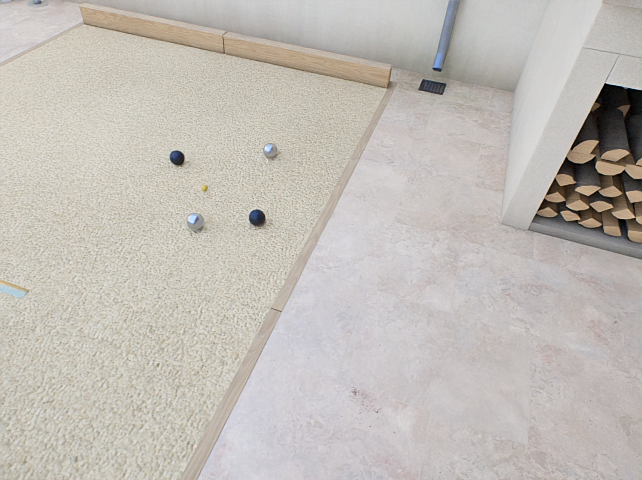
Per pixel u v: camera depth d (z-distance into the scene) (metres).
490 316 1.700
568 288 1.815
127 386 1.438
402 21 2.897
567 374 1.547
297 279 1.775
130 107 2.588
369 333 1.621
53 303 1.641
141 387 1.438
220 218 1.992
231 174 2.211
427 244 1.946
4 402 1.383
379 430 1.382
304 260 1.845
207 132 2.452
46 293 1.670
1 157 2.212
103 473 1.260
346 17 2.997
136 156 2.272
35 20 3.358
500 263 1.891
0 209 1.962
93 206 2.004
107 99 2.636
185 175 2.187
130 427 1.351
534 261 1.909
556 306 1.748
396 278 1.805
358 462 1.315
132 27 3.227
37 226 1.903
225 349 1.547
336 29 3.073
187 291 1.708
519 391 1.495
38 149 2.271
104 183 2.116
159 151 2.311
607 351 1.619
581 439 1.395
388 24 2.938
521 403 1.466
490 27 2.751
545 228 2.003
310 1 3.006
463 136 2.555
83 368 1.473
